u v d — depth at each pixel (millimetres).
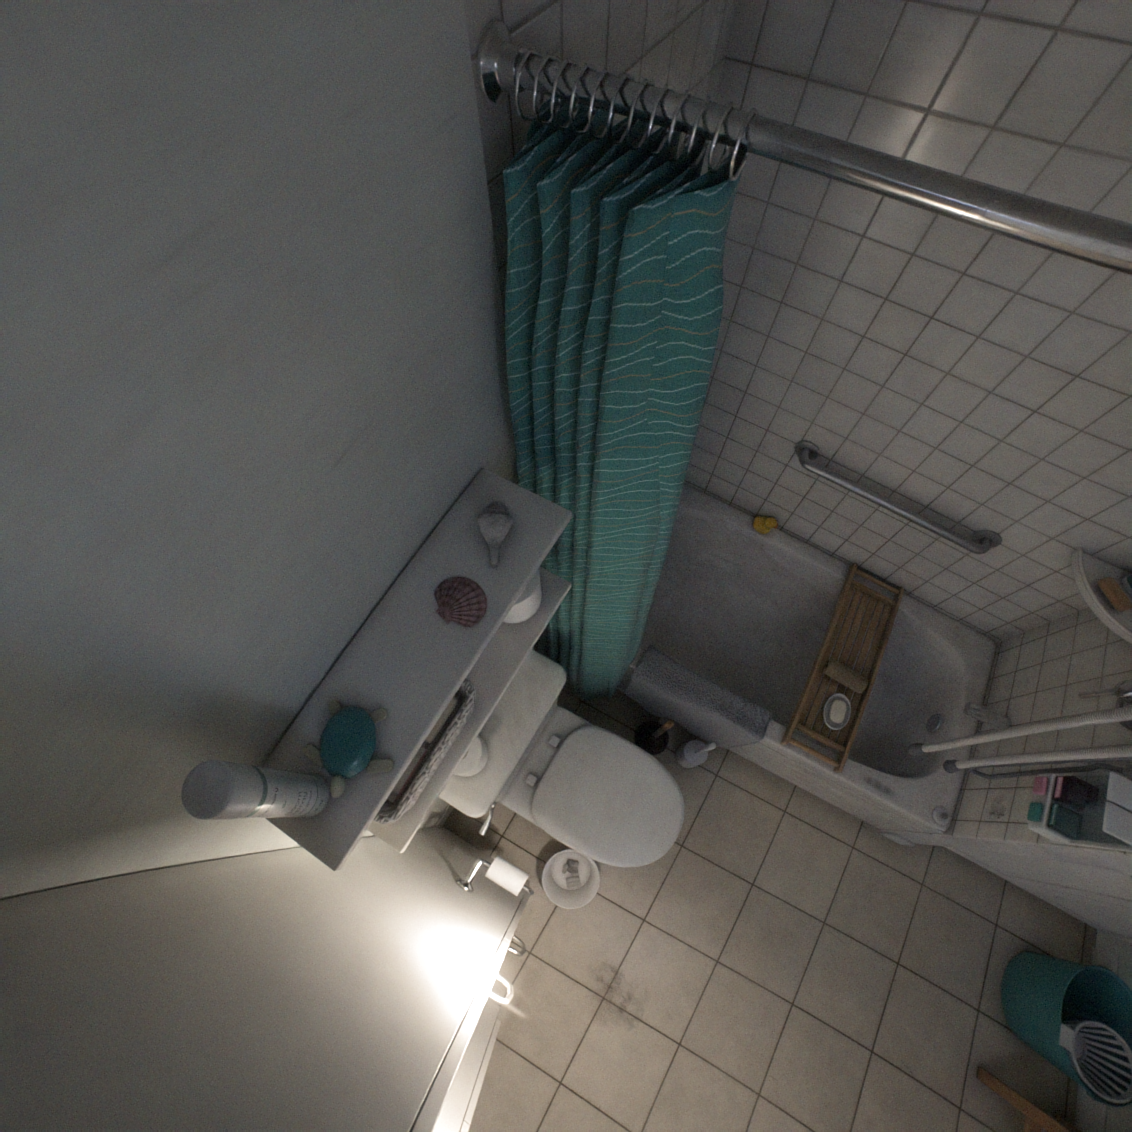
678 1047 1644
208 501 414
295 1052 427
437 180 458
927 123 812
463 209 509
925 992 1699
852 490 1516
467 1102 1127
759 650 2142
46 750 376
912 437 1329
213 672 511
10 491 284
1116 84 693
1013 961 1720
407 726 686
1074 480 1171
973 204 351
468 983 756
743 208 1077
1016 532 1381
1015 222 346
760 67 860
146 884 518
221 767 458
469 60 418
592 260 506
